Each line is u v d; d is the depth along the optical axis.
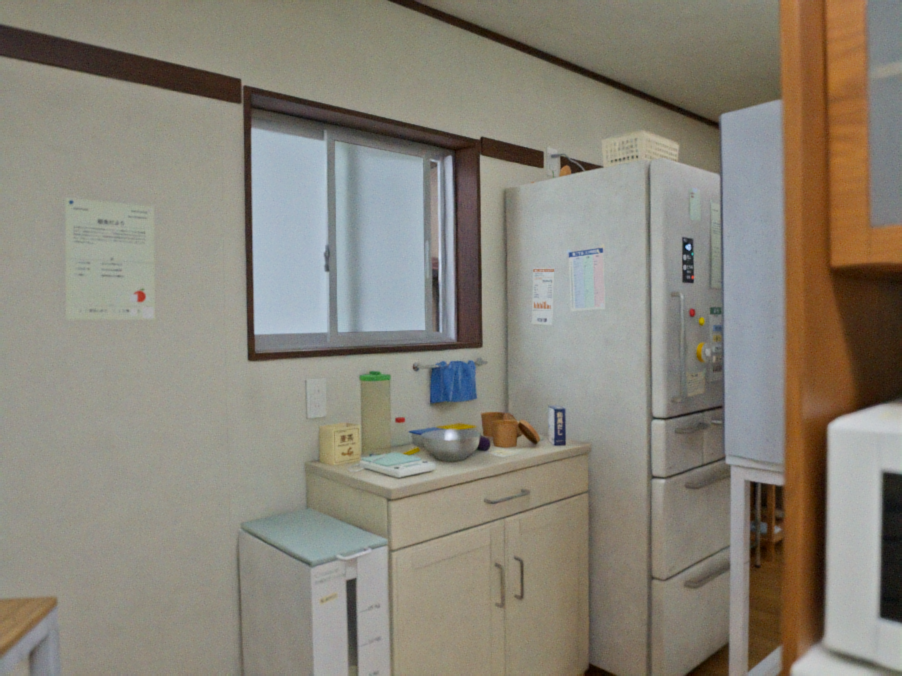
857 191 0.748
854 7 0.743
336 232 2.233
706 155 3.723
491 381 2.572
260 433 1.930
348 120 2.172
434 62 2.364
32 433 1.538
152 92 1.714
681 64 2.885
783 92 0.729
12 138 1.503
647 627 2.169
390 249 2.386
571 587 2.206
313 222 2.201
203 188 1.810
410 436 2.305
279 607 1.657
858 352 0.856
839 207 0.763
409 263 2.444
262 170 2.076
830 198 0.770
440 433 2.118
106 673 1.646
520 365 2.553
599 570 2.300
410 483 1.738
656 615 2.138
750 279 1.769
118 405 1.667
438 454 1.979
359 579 1.622
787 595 0.739
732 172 1.802
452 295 2.589
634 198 2.160
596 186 2.270
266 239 2.088
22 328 1.523
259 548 1.732
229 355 1.865
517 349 2.563
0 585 1.492
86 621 1.616
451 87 2.420
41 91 1.542
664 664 2.125
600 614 2.301
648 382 2.153
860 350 0.861
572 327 2.363
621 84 3.118
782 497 3.962
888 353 0.950
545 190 2.438
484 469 1.911
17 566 1.516
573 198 2.344
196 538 1.803
